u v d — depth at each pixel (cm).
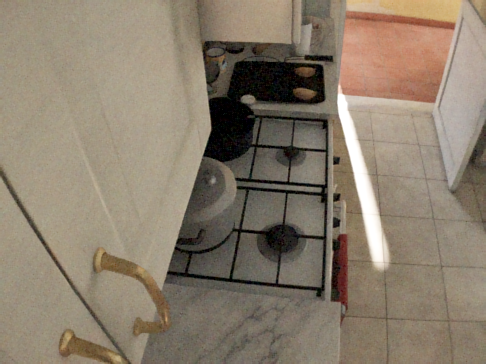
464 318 188.5
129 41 35.0
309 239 126.7
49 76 23.7
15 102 20.7
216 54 186.9
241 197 139.9
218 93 174.8
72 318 28.3
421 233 227.4
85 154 30.8
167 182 51.2
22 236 22.3
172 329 103.5
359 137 286.8
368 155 273.9
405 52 369.2
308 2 257.4
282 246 122.6
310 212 134.0
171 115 48.8
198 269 121.2
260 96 171.3
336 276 136.6
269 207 136.3
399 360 177.6
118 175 36.0
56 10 24.1
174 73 48.4
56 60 25.4
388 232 229.5
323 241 121.5
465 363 172.1
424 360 176.0
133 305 40.4
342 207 152.3
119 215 37.5
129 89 36.2
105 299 33.9
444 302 196.0
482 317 187.5
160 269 48.6
